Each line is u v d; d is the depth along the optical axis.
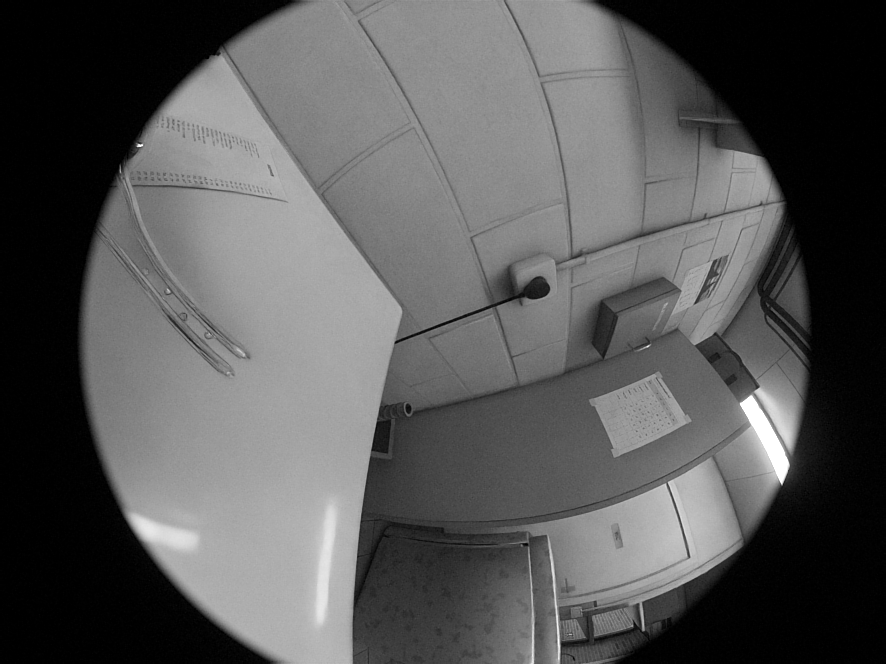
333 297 0.154
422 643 0.221
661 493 0.705
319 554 0.060
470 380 0.654
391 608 0.371
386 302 0.243
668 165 0.156
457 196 0.256
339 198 0.241
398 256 0.325
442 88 0.140
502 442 0.592
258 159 0.085
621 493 0.319
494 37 0.079
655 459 0.319
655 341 0.519
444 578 0.484
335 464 0.102
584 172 0.211
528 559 0.463
